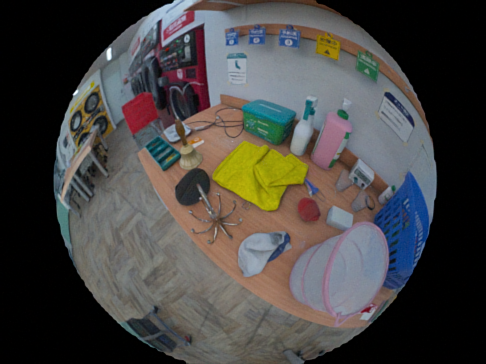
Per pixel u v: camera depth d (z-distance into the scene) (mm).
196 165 411
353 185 377
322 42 169
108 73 1182
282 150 461
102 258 670
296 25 175
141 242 964
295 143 416
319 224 306
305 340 361
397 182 263
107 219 1021
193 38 394
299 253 266
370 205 324
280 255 266
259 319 625
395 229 137
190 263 924
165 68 748
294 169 378
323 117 414
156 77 854
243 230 304
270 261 259
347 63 194
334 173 406
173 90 852
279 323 580
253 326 576
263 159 401
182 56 543
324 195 356
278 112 415
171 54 574
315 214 283
